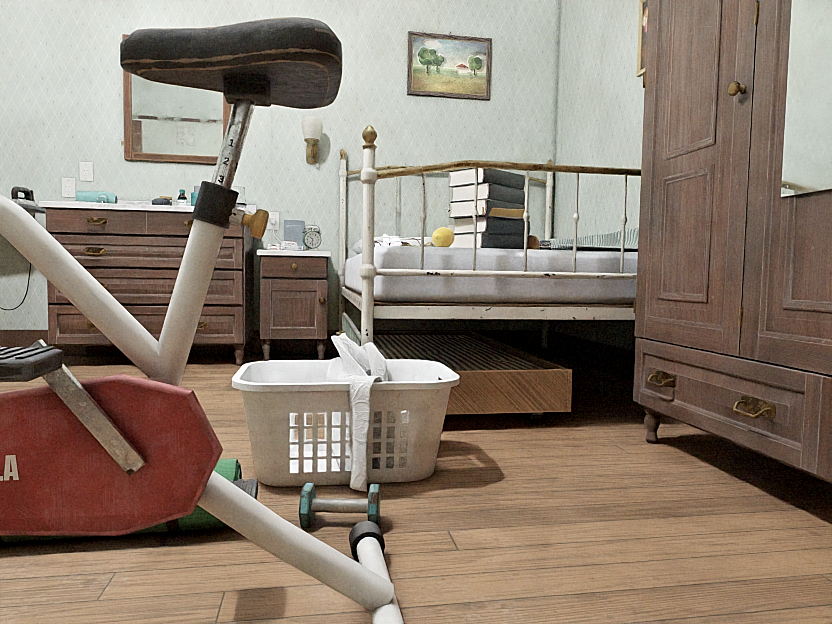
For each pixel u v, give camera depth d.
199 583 1.001
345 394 1.427
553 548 1.152
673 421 2.194
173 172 3.611
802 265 1.250
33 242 0.730
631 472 1.611
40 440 0.712
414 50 3.800
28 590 0.970
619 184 3.163
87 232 3.084
